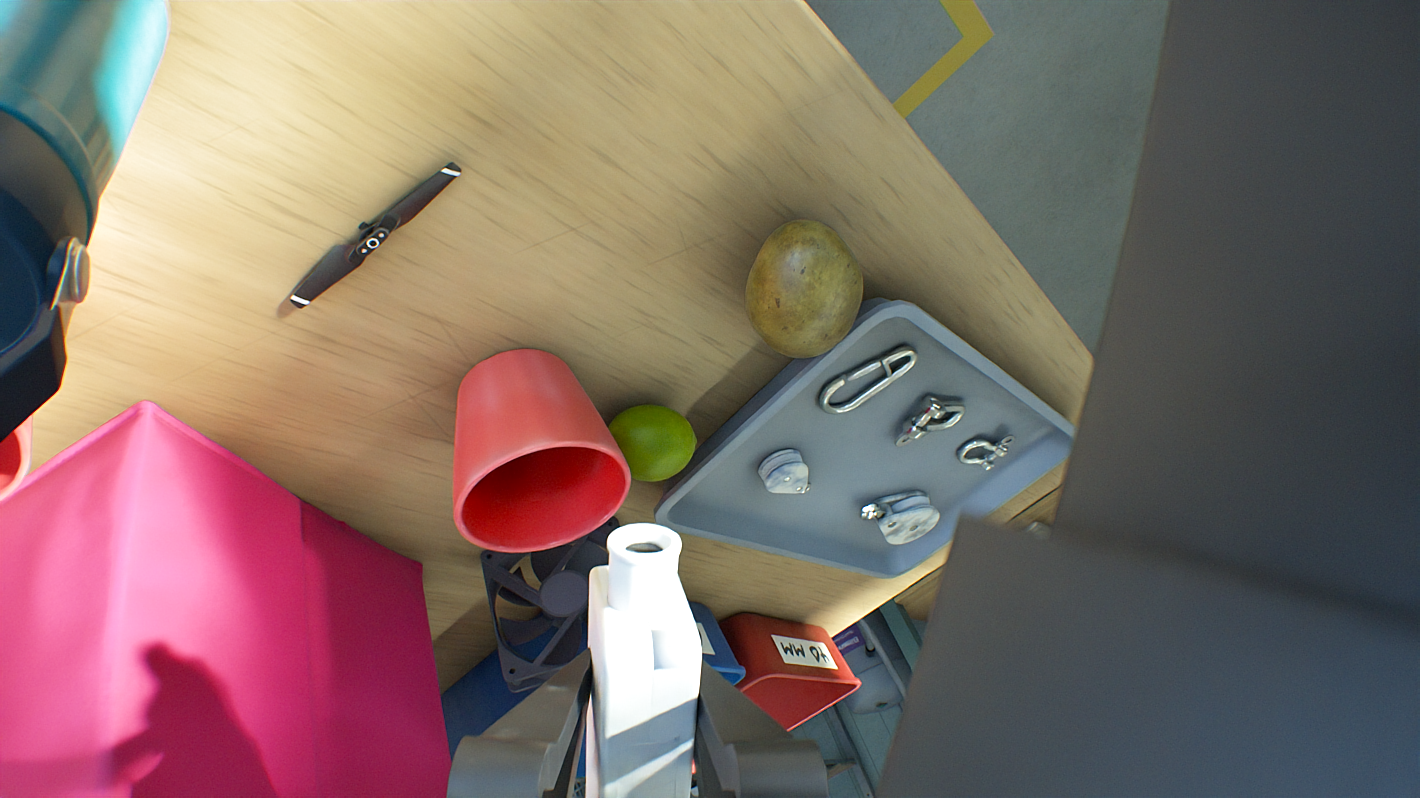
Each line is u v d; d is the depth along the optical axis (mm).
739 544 718
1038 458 822
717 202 457
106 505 386
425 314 450
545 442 425
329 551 528
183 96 316
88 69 204
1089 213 1922
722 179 445
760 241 491
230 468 473
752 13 375
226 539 436
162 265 371
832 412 643
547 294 468
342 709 460
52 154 178
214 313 402
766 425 640
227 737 366
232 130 335
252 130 338
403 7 321
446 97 358
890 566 901
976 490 858
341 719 455
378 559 580
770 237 459
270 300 408
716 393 593
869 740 3488
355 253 396
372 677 499
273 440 484
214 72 313
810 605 982
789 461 668
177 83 311
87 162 194
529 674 585
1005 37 1442
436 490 574
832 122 439
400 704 511
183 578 391
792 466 667
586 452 517
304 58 323
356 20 319
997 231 1864
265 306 410
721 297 517
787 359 590
